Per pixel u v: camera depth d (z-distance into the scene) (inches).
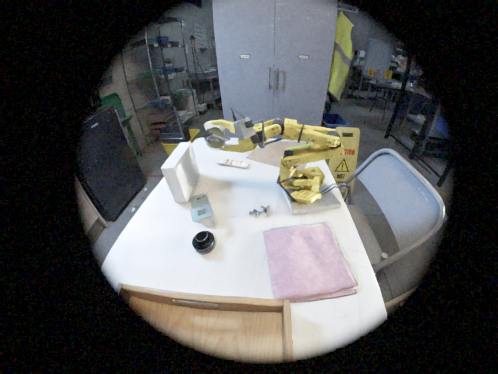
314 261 13.00
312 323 9.73
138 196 60.26
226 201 18.99
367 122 130.89
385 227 49.10
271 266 12.81
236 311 10.14
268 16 40.62
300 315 10.18
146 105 91.29
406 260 39.63
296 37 43.54
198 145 30.58
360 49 247.54
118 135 50.39
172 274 12.26
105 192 45.77
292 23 41.42
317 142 14.16
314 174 17.44
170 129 68.21
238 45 45.32
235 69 49.32
